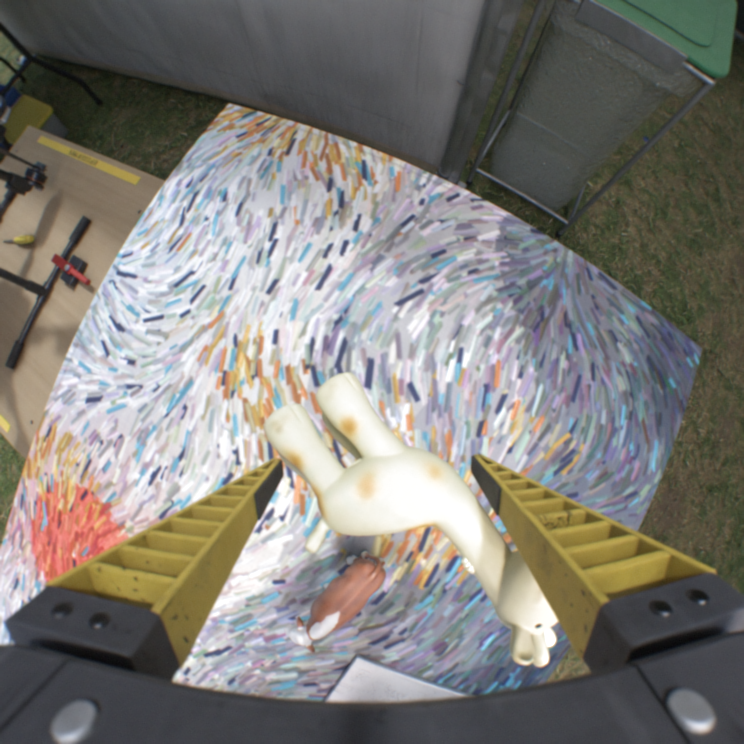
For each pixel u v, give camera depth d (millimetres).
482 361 399
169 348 401
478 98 766
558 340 402
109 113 1312
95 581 67
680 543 1119
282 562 378
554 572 77
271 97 1149
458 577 376
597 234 1226
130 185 729
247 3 730
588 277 410
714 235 1252
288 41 837
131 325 404
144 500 383
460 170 1092
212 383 397
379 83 887
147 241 414
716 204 1264
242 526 109
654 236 1244
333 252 411
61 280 706
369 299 406
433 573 377
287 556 379
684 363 400
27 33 1174
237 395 396
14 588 366
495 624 370
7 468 1145
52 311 699
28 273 709
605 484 385
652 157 1287
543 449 390
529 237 414
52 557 373
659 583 67
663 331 404
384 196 418
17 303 702
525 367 399
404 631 369
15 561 370
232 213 417
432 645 367
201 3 768
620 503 383
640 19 434
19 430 670
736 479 1143
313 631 298
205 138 430
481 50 611
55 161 744
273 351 400
